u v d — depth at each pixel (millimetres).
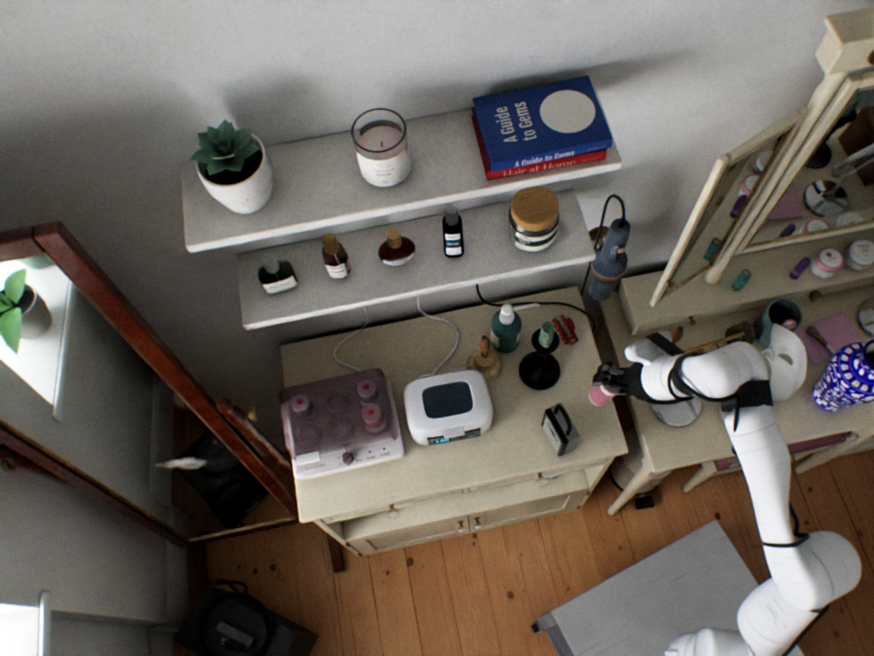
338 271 1314
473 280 1348
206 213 1091
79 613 1695
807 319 1798
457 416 1535
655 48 1118
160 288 1446
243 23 927
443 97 1121
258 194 1038
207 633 1993
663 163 1407
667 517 2364
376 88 1075
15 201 1137
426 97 1113
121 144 1073
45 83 948
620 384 1328
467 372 1576
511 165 1064
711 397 1096
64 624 1723
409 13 965
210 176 1045
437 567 2328
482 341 1552
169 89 999
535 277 1734
